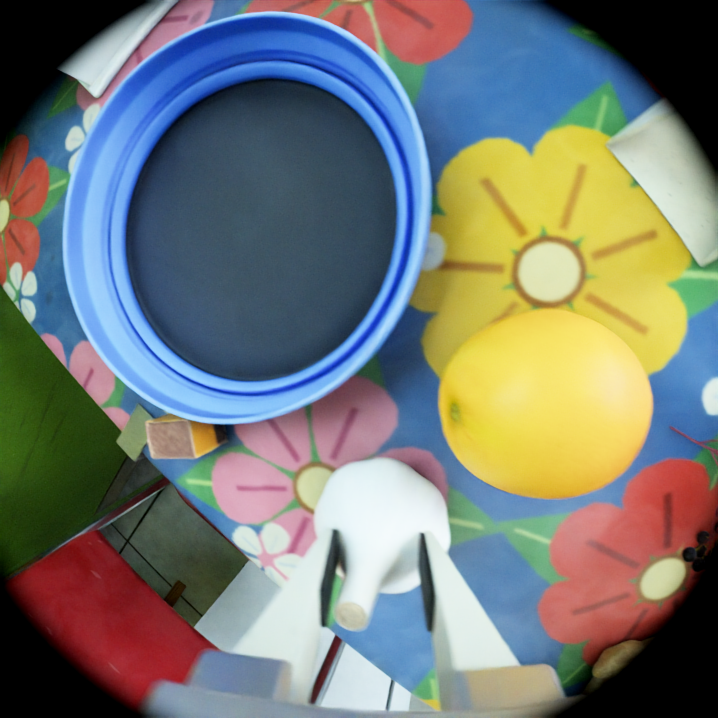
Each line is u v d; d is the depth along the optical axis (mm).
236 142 169
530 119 140
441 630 87
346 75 146
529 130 140
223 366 186
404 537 130
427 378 163
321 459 181
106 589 364
